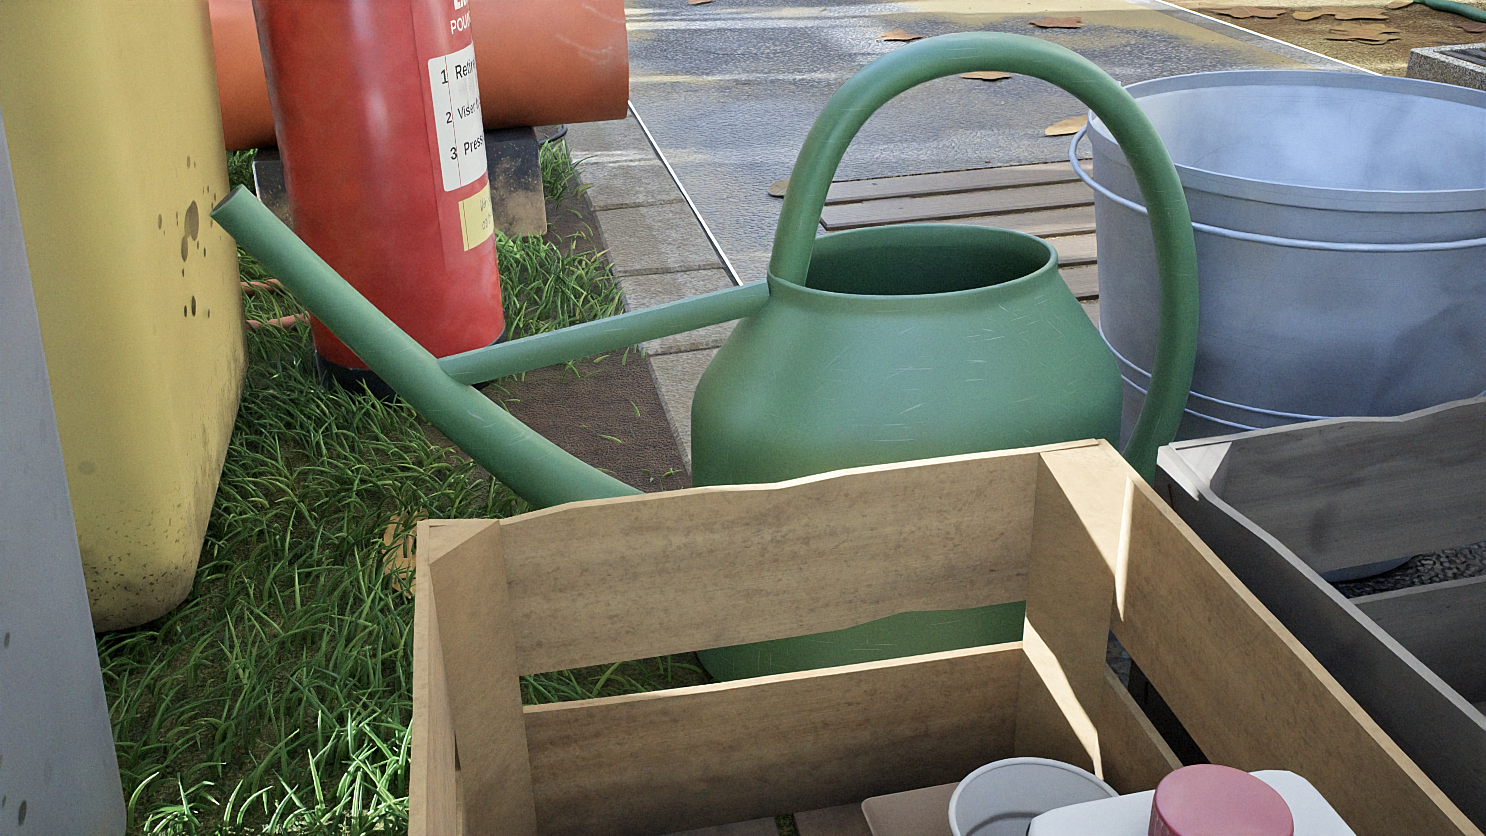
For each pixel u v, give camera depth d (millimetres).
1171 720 613
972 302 649
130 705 732
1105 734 621
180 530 778
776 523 578
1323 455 611
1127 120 668
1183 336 732
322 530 879
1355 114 908
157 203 748
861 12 2560
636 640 590
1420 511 641
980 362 652
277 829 659
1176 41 2251
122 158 676
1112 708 610
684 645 597
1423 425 618
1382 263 698
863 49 2258
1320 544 634
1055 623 620
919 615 688
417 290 1035
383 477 956
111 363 703
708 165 1667
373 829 643
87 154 655
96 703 569
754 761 634
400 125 979
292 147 998
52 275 671
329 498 916
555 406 1072
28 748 477
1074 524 593
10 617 466
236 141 1378
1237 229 718
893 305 644
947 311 648
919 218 1472
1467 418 623
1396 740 462
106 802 576
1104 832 383
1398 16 2392
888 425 647
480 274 1072
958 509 594
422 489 958
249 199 602
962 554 605
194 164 866
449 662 545
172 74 812
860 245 735
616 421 1046
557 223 1481
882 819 613
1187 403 793
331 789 684
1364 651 473
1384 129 900
